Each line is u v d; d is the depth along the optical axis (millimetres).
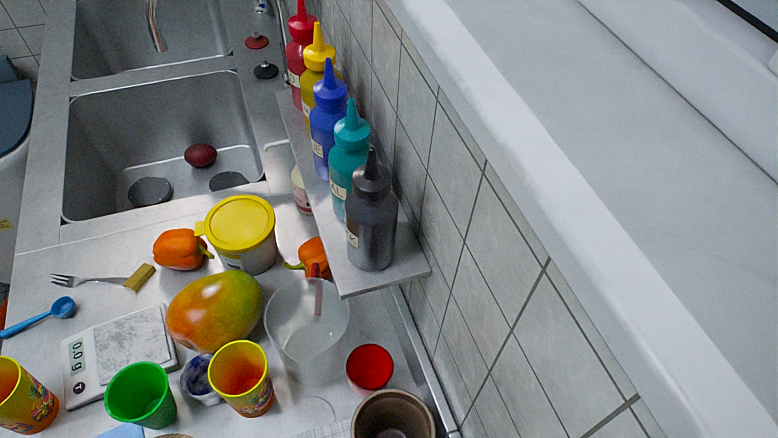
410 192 633
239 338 786
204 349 766
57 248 951
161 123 1364
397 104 596
